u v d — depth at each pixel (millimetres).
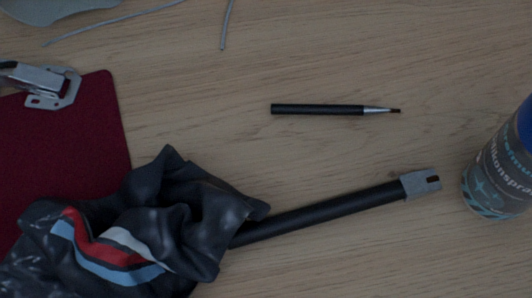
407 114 542
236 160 531
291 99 552
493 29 572
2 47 586
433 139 531
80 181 526
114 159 533
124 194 489
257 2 595
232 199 463
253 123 544
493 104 542
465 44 567
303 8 590
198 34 583
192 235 452
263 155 532
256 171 526
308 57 568
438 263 489
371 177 520
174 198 490
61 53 581
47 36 589
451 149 527
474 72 555
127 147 540
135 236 443
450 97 546
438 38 571
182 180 513
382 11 585
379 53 567
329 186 518
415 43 570
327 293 483
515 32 570
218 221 462
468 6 584
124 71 570
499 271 485
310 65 565
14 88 568
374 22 581
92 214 487
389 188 496
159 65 571
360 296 481
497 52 563
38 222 437
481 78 553
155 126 547
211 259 452
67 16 597
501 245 493
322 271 490
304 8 590
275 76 562
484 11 581
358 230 502
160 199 508
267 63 568
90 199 519
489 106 541
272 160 529
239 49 575
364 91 552
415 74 557
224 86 560
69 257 450
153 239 455
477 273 485
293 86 557
